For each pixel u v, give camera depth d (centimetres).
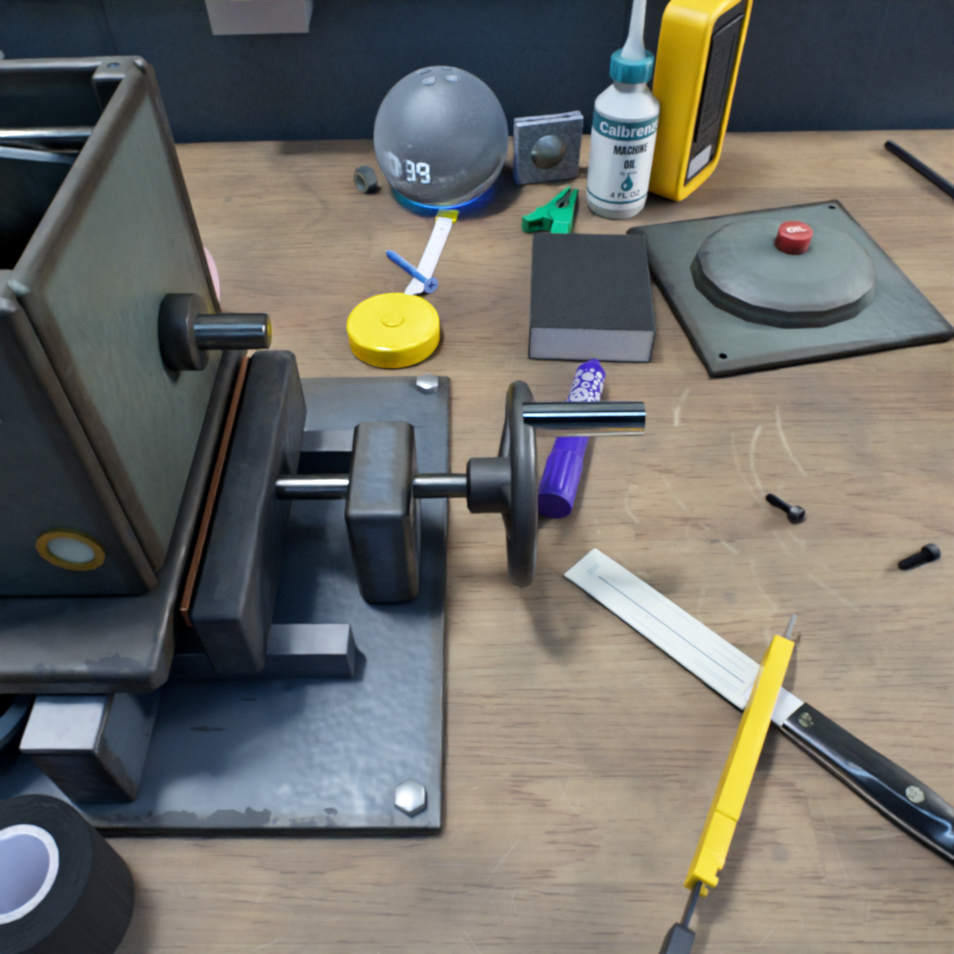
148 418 33.4
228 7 62.3
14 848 32.1
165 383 35.2
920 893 33.9
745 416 51.1
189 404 38.1
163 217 35.1
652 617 41.9
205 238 64.5
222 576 35.1
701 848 32.8
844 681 39.9
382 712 38.6
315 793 36.3
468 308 58.3
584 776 37.3
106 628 33.4
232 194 68.4
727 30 58.2
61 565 32.2
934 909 33.6
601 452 49.5
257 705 39.0
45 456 28.0
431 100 60.4
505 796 36.9
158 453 34.4
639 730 38.6
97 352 28.9
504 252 62.4
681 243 61.4
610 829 35.9
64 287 26.6
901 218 64.1
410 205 66.7
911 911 33.5
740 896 34.1
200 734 38.1
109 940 32.6
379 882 34.7
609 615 42.5
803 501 46.9
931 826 34.4
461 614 42.8
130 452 31.6
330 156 71.9
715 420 51.0
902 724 38.5
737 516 46.3
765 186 67.3
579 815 36.3
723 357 54.0
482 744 38.4
